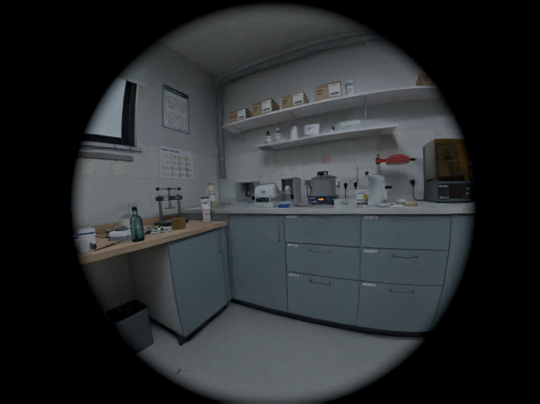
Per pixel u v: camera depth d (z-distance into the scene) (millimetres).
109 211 1171
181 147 1768
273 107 1673
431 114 1267
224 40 1569
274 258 1319
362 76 1471
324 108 1544
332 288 1151
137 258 1195
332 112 1622
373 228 1018
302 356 1001
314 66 1643
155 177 1518
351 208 1058
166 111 1581
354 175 1594
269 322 1340
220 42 1590
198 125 1967
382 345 996
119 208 1239
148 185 1459
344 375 827
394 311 990
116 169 1211
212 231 1332
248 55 1831
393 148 1434
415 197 1378
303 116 1714
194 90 1888
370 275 1043
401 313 972
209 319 1348
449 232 839
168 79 1577
